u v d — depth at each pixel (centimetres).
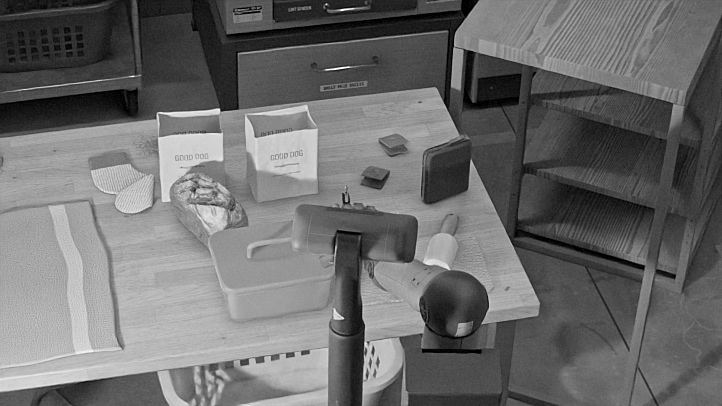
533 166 413.2
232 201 287.3
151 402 335.8
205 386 339.1
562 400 377.7
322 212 216.7
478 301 228.7
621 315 406.1
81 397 336.2
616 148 420.6
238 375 340.6
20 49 470.2
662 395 383.2
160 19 514.3
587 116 395.9
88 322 272.6
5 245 288.3
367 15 445.5
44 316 273.5
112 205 299.1
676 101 314.6
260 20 438.1
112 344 268.2
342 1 439.2
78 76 460.0
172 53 498.3
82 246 288.7
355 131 320.0
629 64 319.7
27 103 474.9
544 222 425.4
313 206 220.0
